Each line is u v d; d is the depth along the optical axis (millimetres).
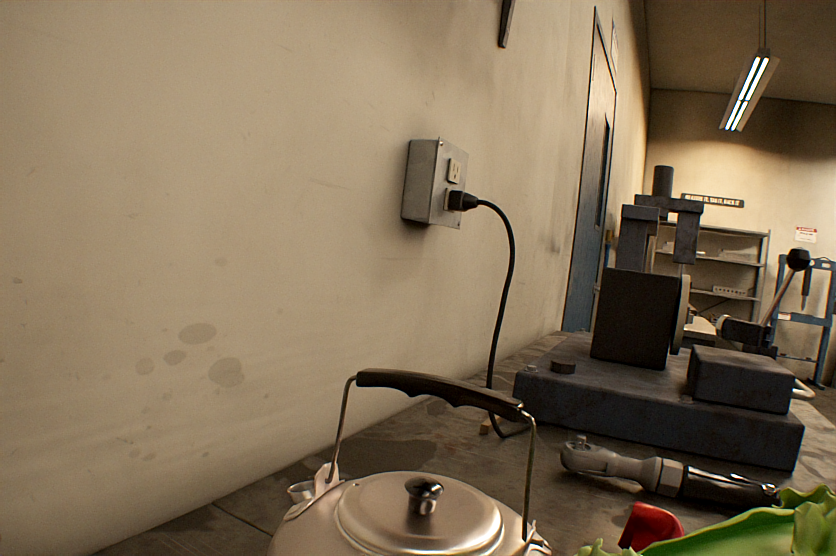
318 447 555
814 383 5500
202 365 389
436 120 704
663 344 844
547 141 1311
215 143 368
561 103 1417
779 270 5703
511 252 632
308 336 514
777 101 5911
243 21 367
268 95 410
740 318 5915
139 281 326
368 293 609
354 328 591
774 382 608
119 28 275
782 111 5889
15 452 251
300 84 443
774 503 446
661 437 649
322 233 511
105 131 283
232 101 375
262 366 455
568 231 1753
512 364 1112
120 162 298
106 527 313
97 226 290
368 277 603
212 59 349
